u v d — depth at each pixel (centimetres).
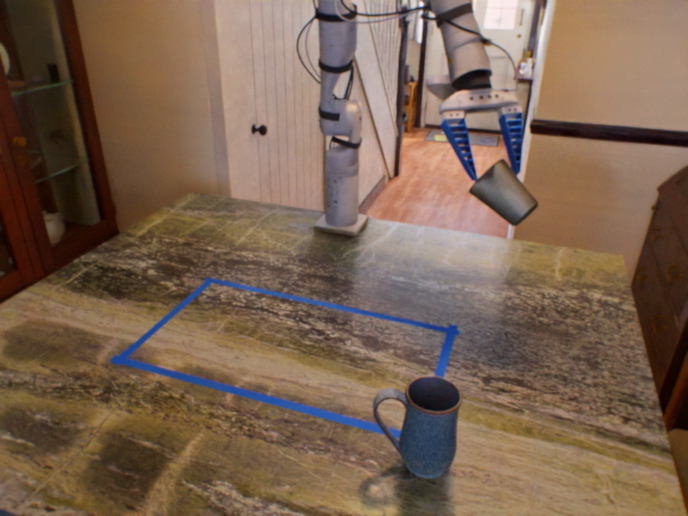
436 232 150.0
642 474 78.0
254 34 199.4
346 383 94.3
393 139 442.7
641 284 235.0
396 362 99.6
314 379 95.1
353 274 128.4
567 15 216.4
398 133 450.1
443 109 95.0
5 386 92.5
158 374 95.7
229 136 190.7
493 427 85.6
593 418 87.7
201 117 188.4
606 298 120.4
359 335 106.9
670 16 206.1
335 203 146.2
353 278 126.8
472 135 589.3
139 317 111.3
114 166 209.8
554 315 114.1
